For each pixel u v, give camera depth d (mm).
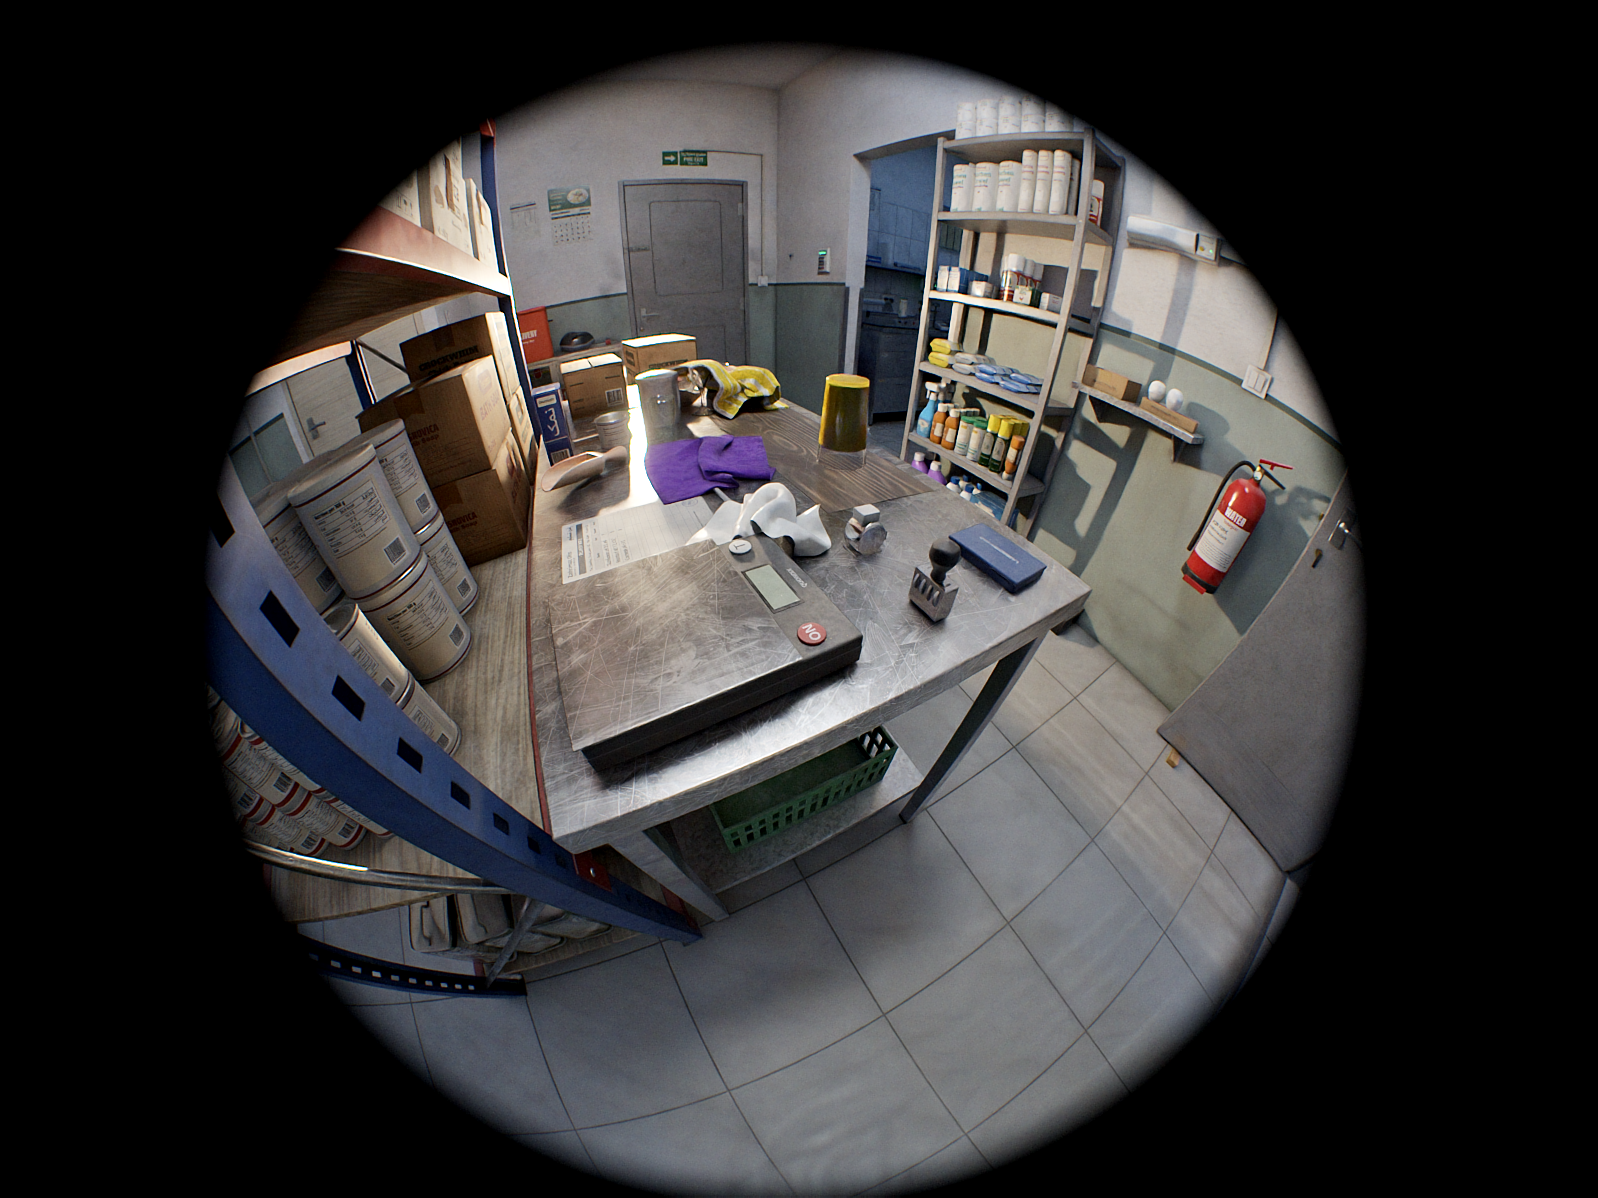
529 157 1337
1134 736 1194
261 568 78
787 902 894
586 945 681
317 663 106
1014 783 1110
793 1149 448
